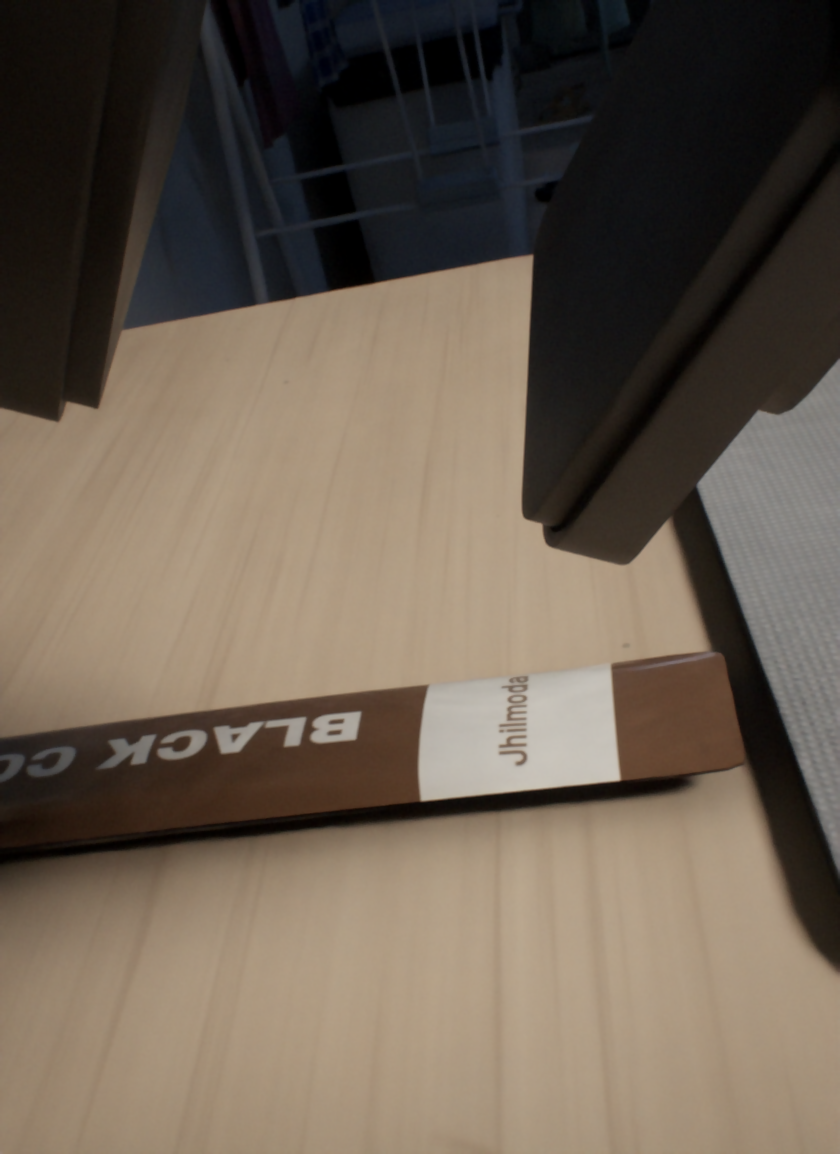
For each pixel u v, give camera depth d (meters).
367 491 0.220
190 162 1.661
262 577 0.201
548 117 3.812
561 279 0.092
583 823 0.140
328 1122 0.114
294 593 0.195
